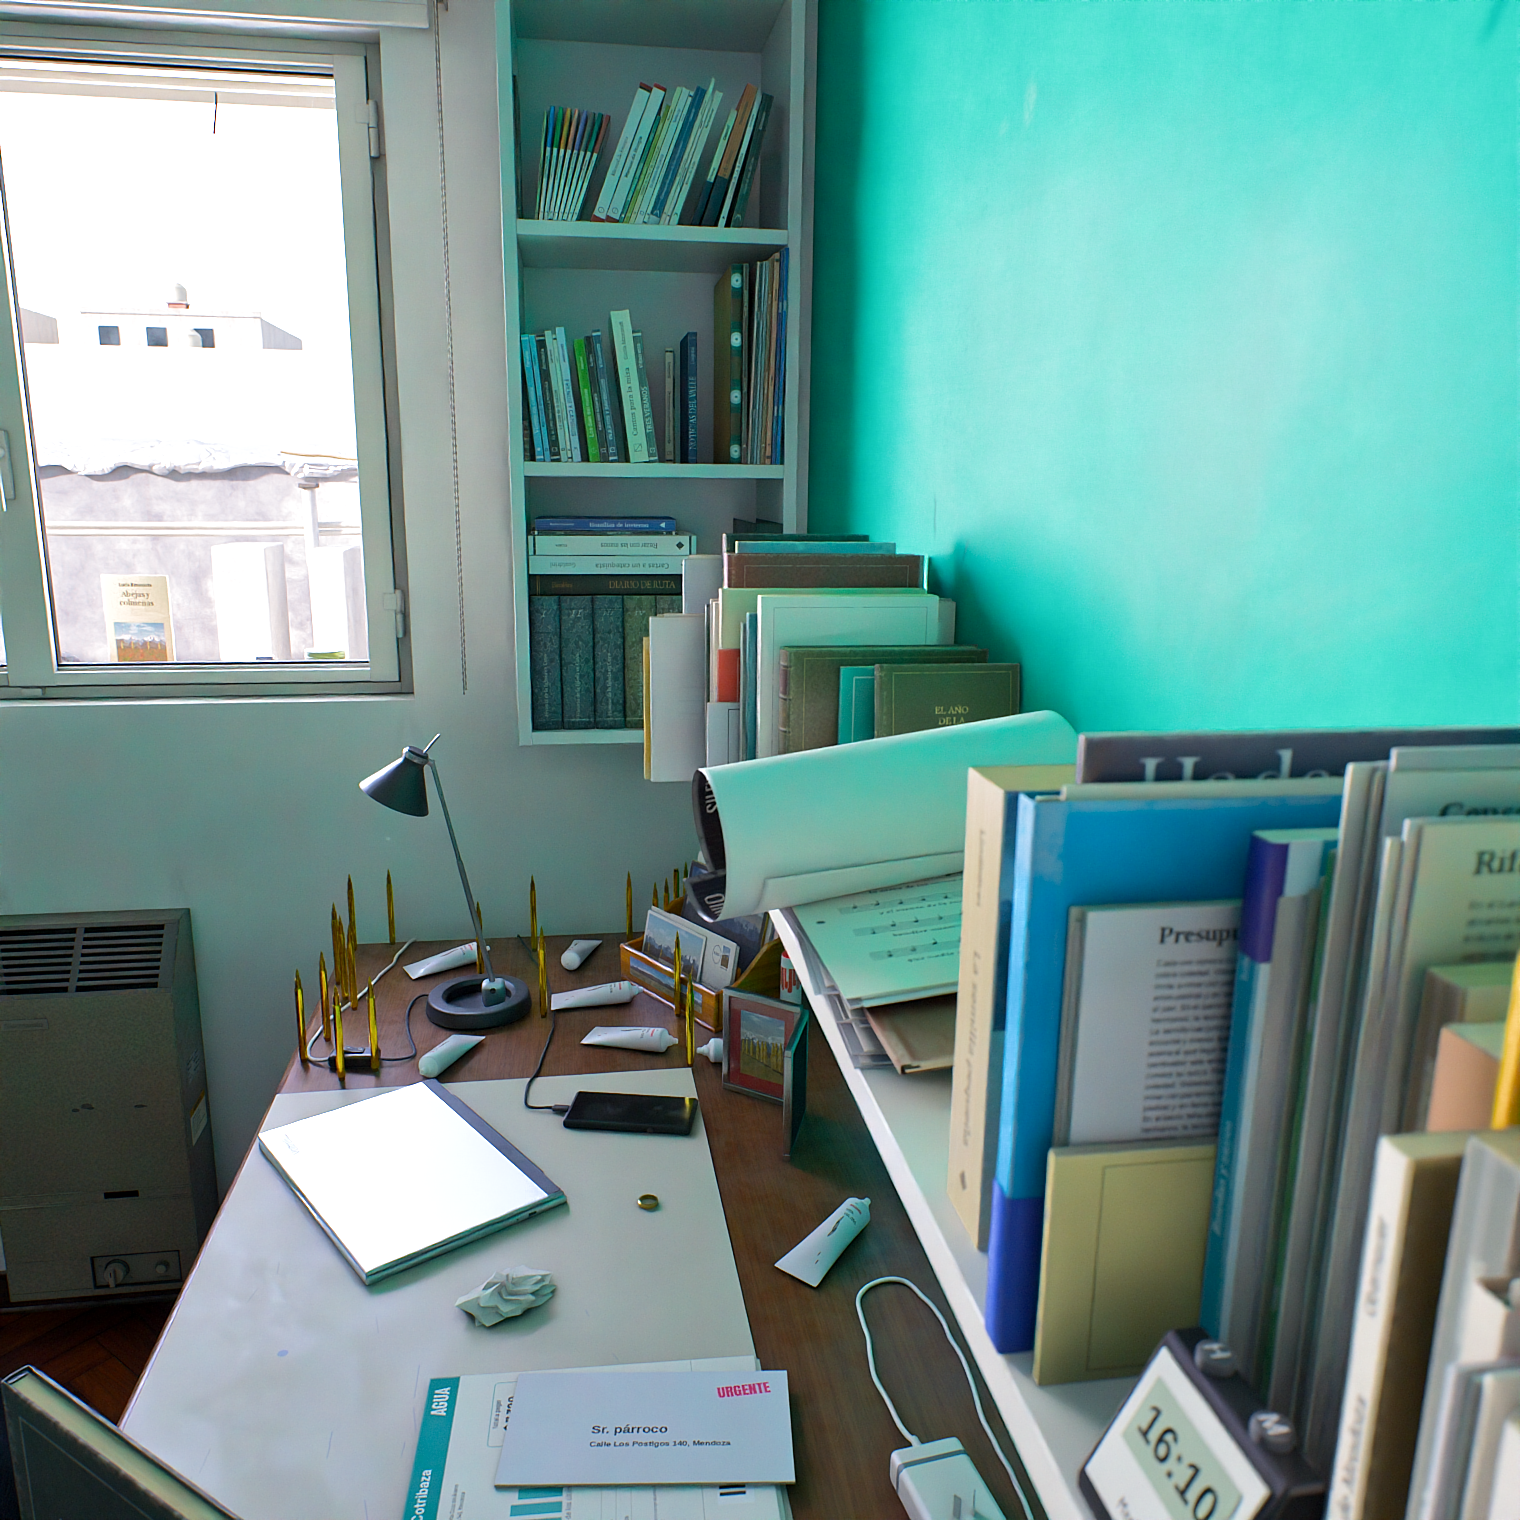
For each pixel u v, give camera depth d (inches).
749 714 43.44
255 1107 86.86
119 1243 82.04
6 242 74.78
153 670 81.34
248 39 74.00
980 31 42.29
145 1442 38.80
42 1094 78.97
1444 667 20.53
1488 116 19.28
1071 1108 15.74
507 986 72.15
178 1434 39.13
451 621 81.27
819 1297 46.21
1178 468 29.30
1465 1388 8.60
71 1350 83.33
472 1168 53.21
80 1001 77.98
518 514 69.76
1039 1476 15.42
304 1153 54.24
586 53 74.66
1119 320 32.23
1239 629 26.79
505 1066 64.07
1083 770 15.70
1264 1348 15.72
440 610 81.00
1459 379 20.03
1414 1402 11.11
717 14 69.82
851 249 61.83
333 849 83.53
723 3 68.20
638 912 87.85
